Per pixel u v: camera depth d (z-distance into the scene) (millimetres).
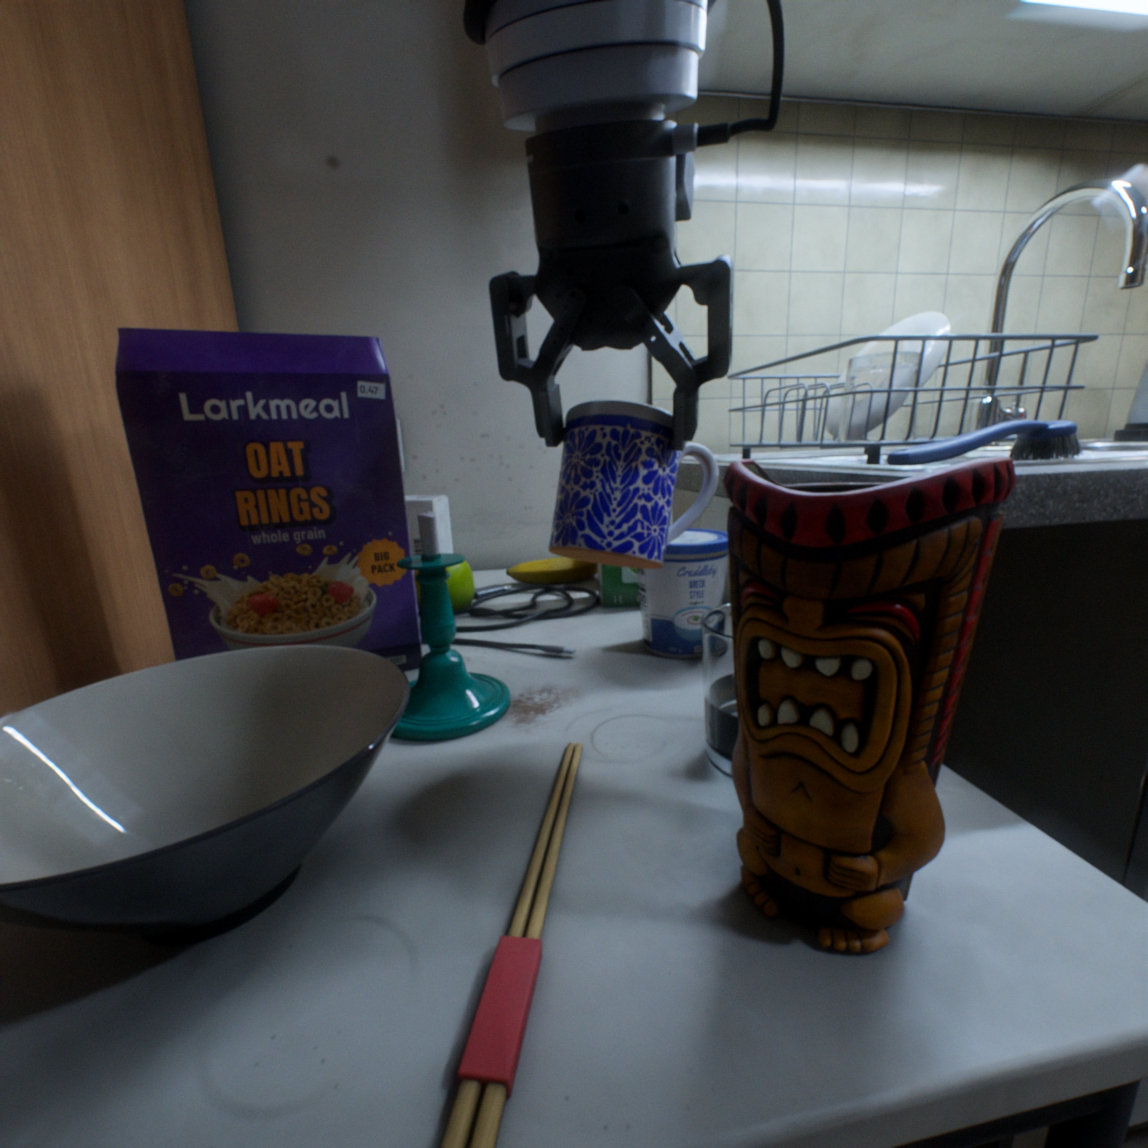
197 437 407
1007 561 647
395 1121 164
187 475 409
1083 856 586
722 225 866
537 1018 192
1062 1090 177
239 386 410
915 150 892
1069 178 948
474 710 401
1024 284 978
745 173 855
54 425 422
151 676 301
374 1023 193
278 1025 193
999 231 947
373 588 476
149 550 529
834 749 189
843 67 781
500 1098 164
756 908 234
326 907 243
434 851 275
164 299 588
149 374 389
